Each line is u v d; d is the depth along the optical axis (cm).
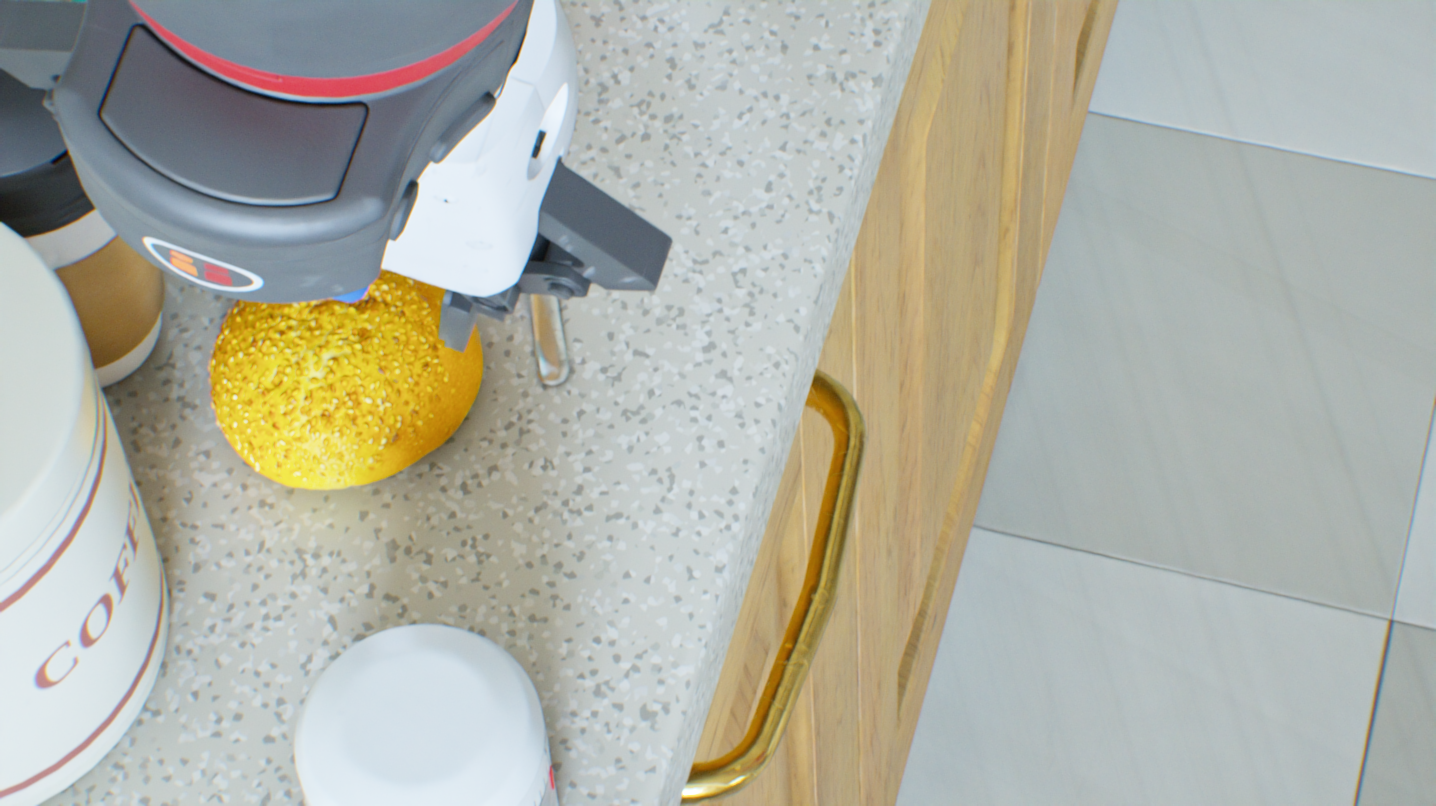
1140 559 197.8
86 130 60.2
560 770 90.8
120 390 97.8
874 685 158.8
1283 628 195.1
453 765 84.1
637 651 92.6
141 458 96.6
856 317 129.6
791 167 101.1
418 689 85.3
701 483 95.4
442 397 94.7
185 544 95.0
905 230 141.2
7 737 87.5
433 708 85.0
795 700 104.0
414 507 95.4
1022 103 169.0
